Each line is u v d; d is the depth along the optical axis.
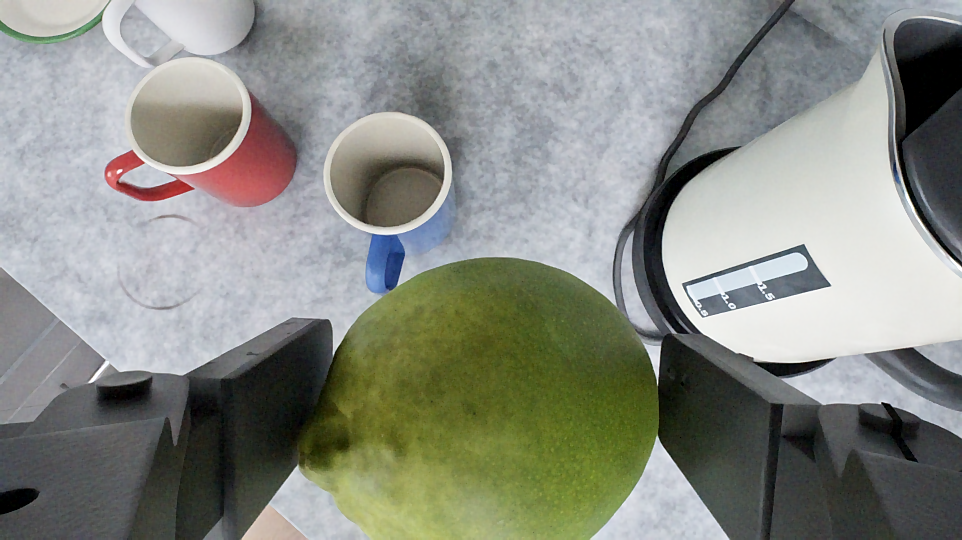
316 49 0.427
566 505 0.071
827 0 0.403
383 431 0.070
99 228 0.400
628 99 0.417
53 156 0.411
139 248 0.397
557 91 0.419
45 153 0.411
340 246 0.396
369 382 0.074
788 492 0.057
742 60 0.409
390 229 0.302
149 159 0.312
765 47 0.425
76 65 0.425
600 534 0.358
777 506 0.059
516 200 0.402
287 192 0.404
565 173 0.406
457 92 0.419
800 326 0.262
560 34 0.428
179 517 0.053
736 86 0.419
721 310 0.307
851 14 0.400
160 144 0.345
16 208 0.403
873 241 0.196
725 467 0.068
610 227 0.398
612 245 0.395
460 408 0.068
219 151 0.403
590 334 0.079
